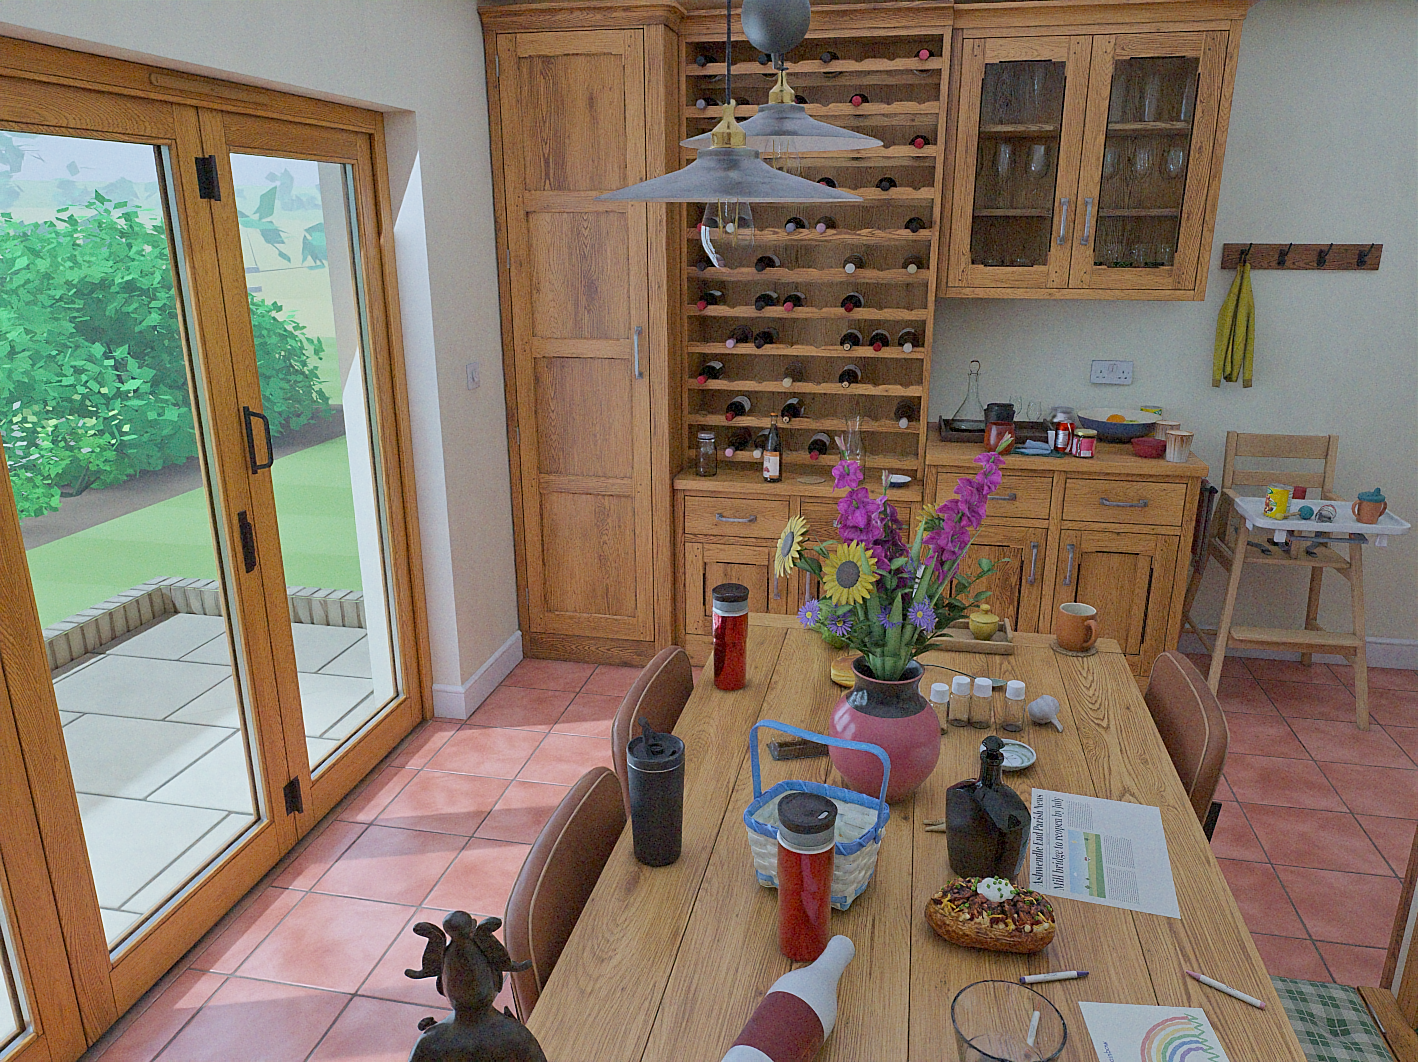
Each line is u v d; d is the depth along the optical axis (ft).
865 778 5.297
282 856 9.077
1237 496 11.934
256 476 8.405
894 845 5.111
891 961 4.309
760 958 4.326
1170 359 12.568
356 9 8.740
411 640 11.227
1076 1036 3.914
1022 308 12.737
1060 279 11.540
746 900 4.695
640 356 11.857
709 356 13.370
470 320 11.309
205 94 7.473
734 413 12.542
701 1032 3.931
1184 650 13.524
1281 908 8.491
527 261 11.802
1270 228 11.942
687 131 11.746
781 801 4.244
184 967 7.779
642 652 12.967
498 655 12.523
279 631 8.839
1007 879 4.420
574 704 12.057
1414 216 11.621
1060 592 11.683
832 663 6.933
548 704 12.055
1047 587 11.696
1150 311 12.456
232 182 7.915
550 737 11.288
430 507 11.048
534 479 12.570
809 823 4.099
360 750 10.294
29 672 6.326
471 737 11.286
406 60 9.614
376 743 10.603
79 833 6.802
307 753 9.381
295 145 8.661
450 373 10.901
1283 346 12.277
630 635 12.931
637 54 10.906
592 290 11.774
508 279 11.903
